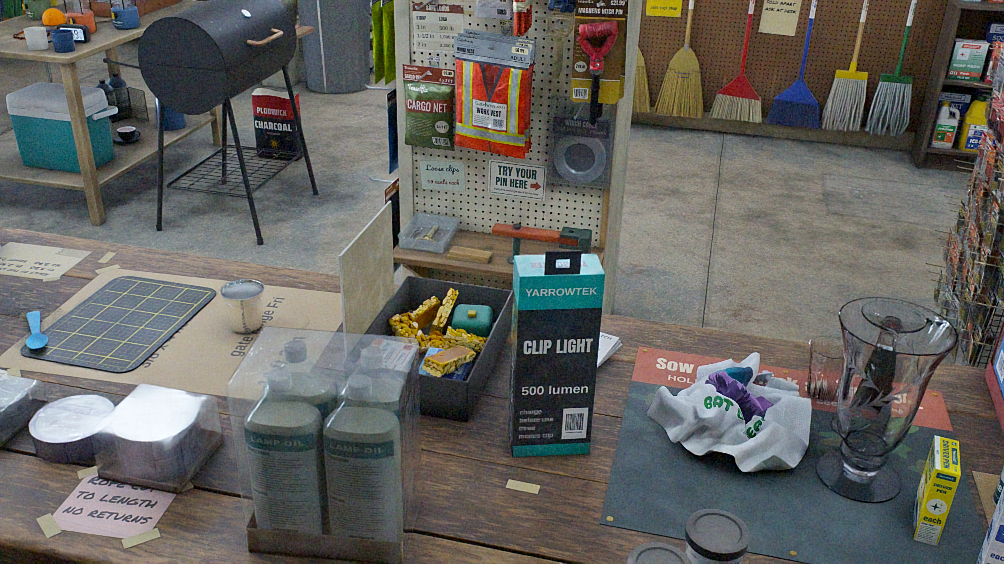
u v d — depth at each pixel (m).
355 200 4.546
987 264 2.826
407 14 2.808
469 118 2.724
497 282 3.163
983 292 3.012
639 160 5.142
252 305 1.601
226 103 3.834
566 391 1.305
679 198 4.675
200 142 5.215
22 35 4.130
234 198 4.530
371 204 4.508
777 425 1.344
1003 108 2.889
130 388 1.478
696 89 5.412
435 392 1.409
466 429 1.406
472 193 3.033
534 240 3.041
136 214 4.334
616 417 1.444
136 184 4.653
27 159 4.330
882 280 3.937
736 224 4.411
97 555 1.160
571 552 1.185
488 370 1.521
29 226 4.190
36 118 4.207
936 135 5.070
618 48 2.530
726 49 5.367
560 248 2.993
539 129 2.880
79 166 4.277
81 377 1.500
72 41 3.899
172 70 3.772
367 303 1.498
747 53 5.349
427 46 2.842
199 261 1.873
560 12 2.630
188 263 1.864
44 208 4.367
